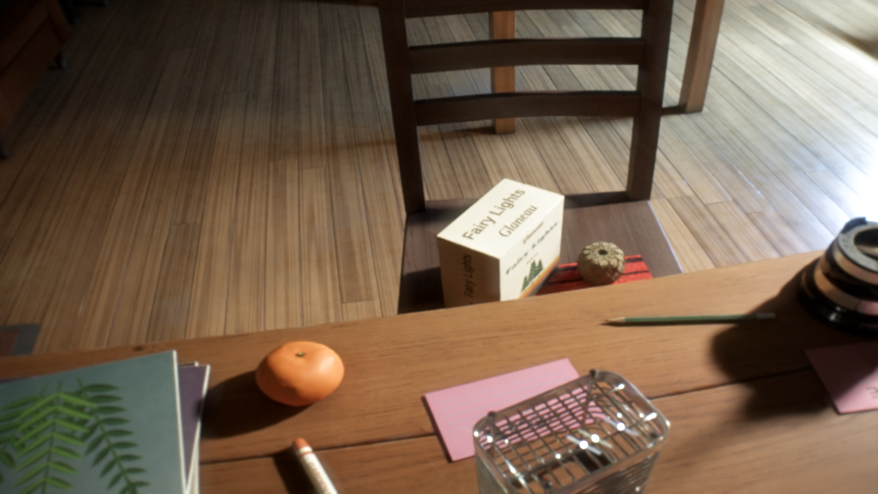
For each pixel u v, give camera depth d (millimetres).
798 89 2389
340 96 2440
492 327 664
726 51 2668
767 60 2591
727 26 2876
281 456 543
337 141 2187
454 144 2152
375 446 550
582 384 456
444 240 904
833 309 636
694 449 536
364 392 599
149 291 1620
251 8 3211
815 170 1968
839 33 2795
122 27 3081
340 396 596
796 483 504
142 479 509
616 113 1142
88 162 2118
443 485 517
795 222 1771
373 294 1604
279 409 584
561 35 2831
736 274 713
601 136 2166
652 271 1076
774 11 3012
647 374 606
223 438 557
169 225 1843
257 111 2366
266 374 572
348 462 537
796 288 683
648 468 431
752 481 508
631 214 1201
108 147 2192
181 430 553
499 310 684
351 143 2175
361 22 3013
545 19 2979
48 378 597
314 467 522
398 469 531
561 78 2507
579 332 654
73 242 1781
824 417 554
